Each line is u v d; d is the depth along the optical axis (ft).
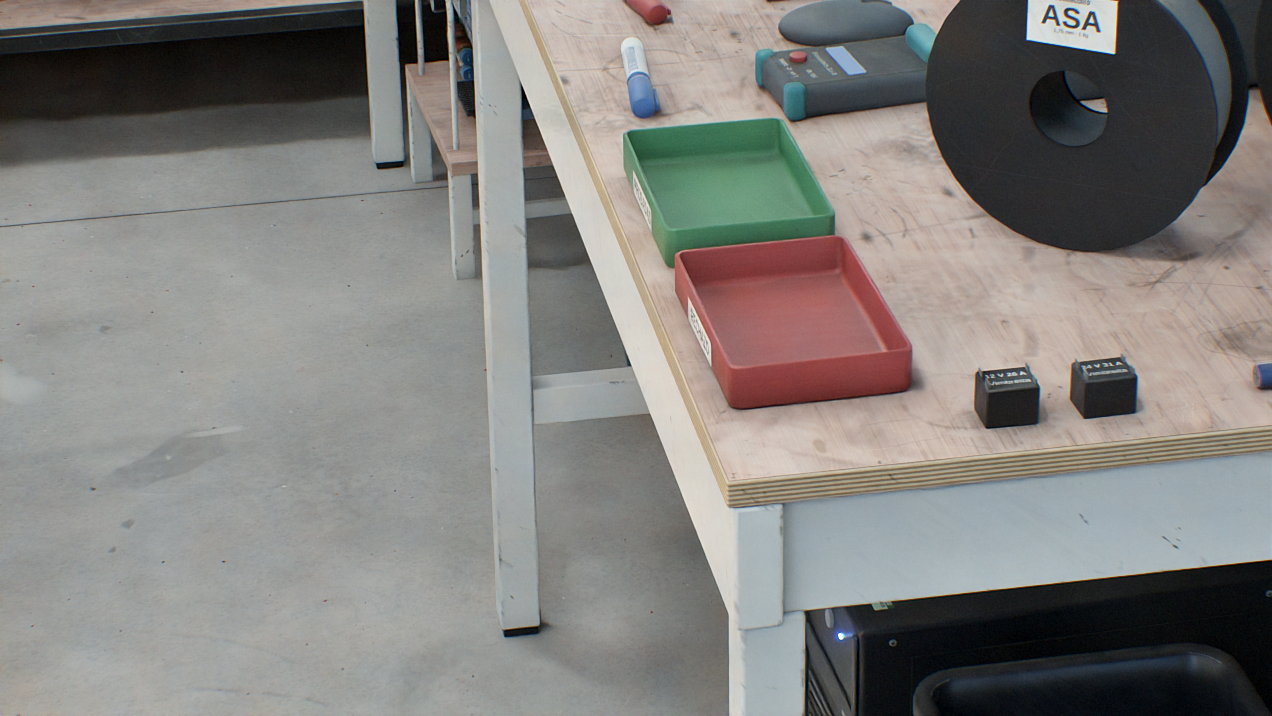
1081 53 7.007
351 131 14.945
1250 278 7.079
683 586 11.372
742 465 6.389
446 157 13.402
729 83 8.098
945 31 7.136
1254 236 7.266
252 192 14.368
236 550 11.643
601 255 7.795
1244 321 6.898
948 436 6.478
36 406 12.635
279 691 10.829
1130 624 9.042
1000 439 6.463
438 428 12.420
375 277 13.590
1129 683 8.501
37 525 11.826
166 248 13.876
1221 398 6.597
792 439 6.478
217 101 15.285
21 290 13.542
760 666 6.570
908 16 8.349
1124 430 6.486
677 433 6.942
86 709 10.754
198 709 10.742
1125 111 7.015
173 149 14.800
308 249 13.842
